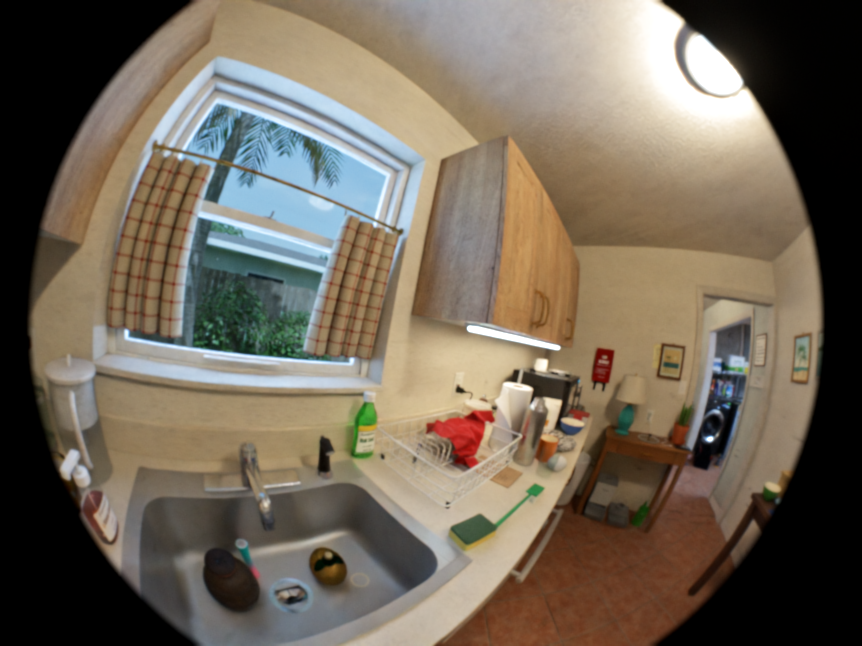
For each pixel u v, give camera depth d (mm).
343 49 448
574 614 370
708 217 709
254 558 270
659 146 550
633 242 1512
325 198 618
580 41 285
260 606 147
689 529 542
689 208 776
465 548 330
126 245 226
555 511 658
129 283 253
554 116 717
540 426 725
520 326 768
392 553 391
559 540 1018
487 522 395
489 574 263
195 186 326
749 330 1521
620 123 572
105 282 192
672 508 907
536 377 1316
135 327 283
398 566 368
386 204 880
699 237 937
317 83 448
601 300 1789
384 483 551
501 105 754
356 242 701
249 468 332
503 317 666
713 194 532
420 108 755
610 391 1615
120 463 146
